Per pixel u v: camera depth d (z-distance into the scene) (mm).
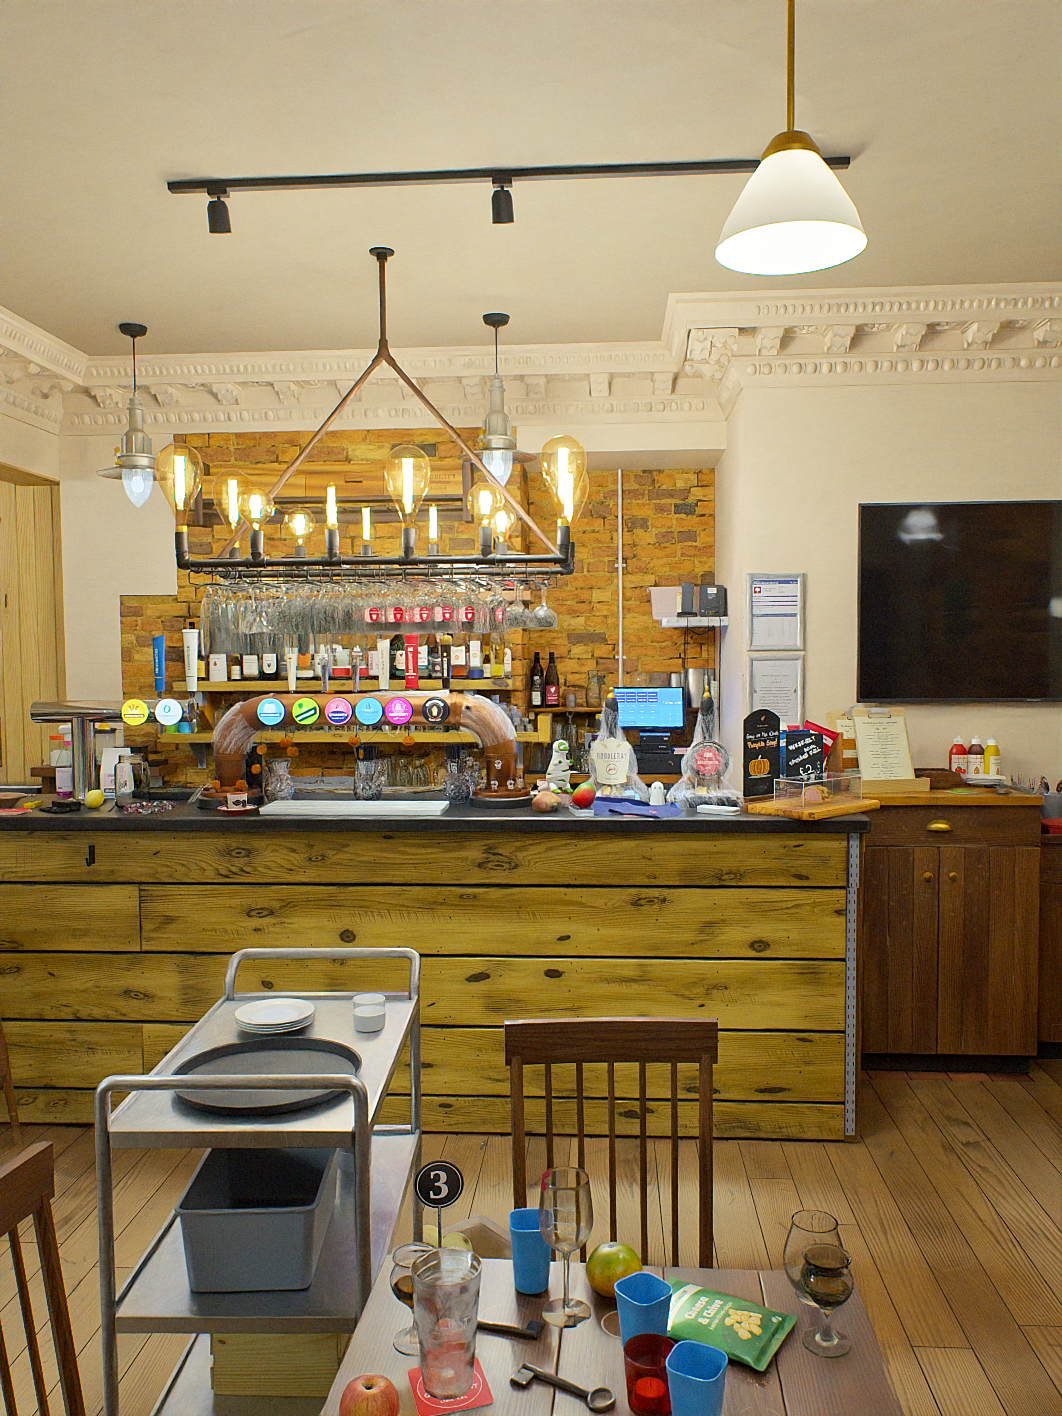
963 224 3670
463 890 3727
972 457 4626
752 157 3158
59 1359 1569
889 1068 4322
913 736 4706
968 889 4200
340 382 5241
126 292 4287
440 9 2419
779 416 4670
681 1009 3699
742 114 2904
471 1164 3560
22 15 2429
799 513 4686
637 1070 3720
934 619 4623
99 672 5618
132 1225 3196
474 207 3496
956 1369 2527
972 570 4601
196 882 3811
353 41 2543
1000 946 4203
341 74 2687
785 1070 3687
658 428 5360
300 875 3759
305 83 2728
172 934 3803
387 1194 2302
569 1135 3768
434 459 5452
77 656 5621
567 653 6021
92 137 3003
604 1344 1462
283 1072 2120
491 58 2621
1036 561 4582
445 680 4133
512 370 5144
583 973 3714
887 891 4220
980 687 4626
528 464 5751
